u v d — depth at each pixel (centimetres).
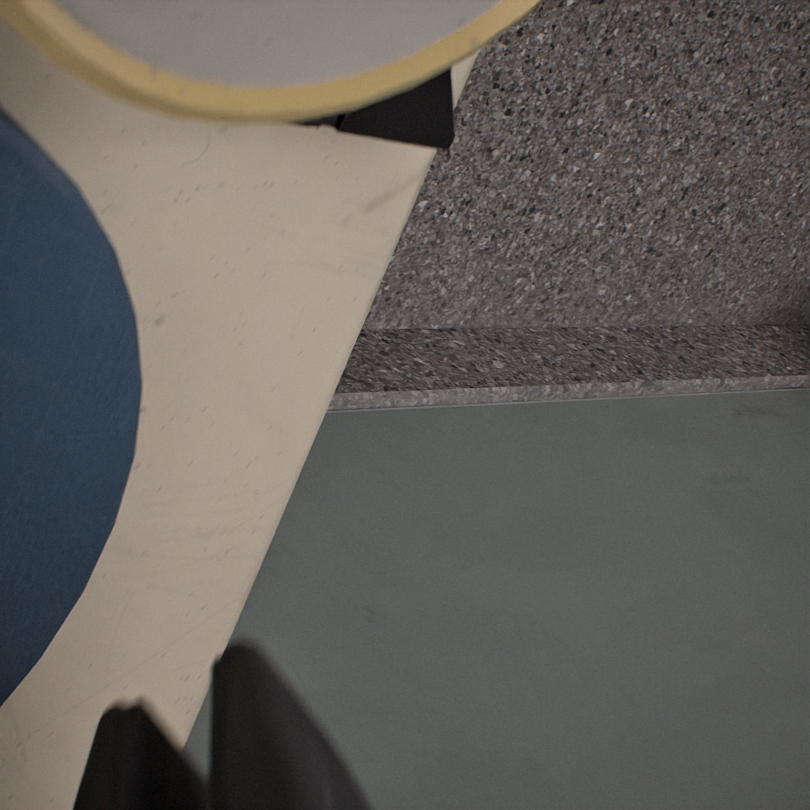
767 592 144.3
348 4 17.8
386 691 114.9
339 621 119.3
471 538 134.3
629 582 137.5
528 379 156.8
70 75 27.2
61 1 15.4
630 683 126.1
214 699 12.5
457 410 150.5
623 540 142.6
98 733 12.8
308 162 31.0
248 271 31.6
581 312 169.8
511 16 17.6
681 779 118.9
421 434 144.8
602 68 152.5
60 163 28.0
